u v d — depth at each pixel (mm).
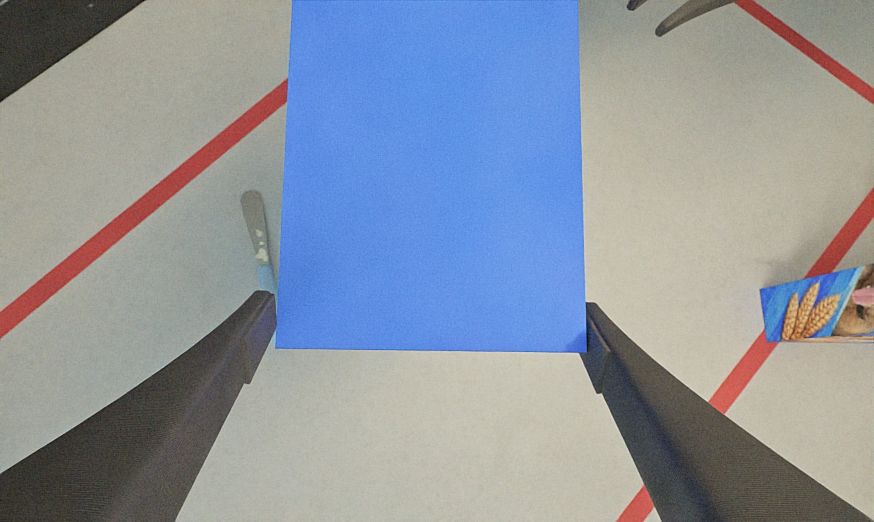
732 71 787
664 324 690
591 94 755
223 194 670
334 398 629
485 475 626
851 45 819
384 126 139
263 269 643
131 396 91
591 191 721
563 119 133
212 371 99
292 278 137
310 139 141
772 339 686
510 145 134
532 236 130
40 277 626
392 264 134
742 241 727
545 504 626
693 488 80
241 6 731
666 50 784
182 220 658
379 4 144
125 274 637
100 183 658
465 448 631
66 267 632
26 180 650
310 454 612
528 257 130
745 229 731
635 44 781
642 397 100
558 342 126
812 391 689
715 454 85
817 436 676
